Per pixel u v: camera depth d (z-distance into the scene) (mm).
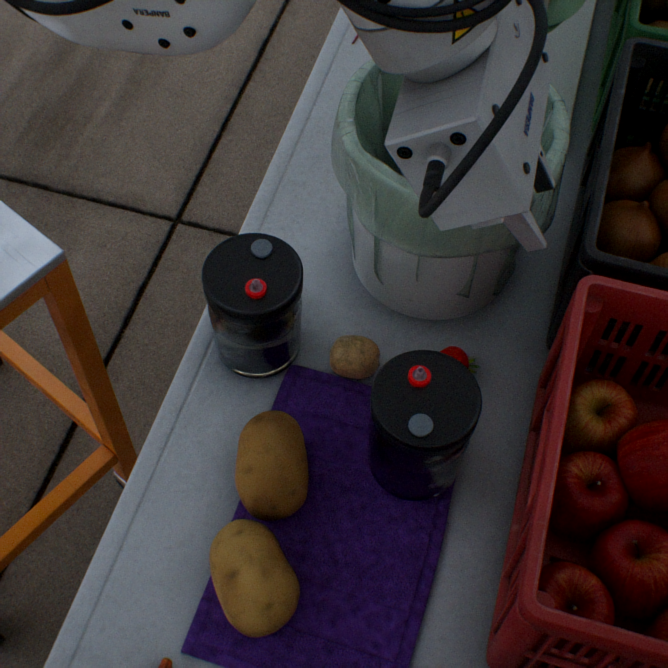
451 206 501
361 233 913
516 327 963
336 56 1186
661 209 952
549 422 730
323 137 1107
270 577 759
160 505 852
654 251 960
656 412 897
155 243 1954
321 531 836
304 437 887
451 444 751
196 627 788
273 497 806
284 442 826
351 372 900
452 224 512
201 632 786
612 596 754
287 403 907
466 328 961
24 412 1733
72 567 1574
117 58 2262
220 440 888
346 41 1200
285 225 1033
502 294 985
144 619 795
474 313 972
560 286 961
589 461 797
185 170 2067
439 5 445
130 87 2208
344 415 900
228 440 888
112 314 1855
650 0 1175
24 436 1706
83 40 479
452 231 828
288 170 1078
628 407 826
